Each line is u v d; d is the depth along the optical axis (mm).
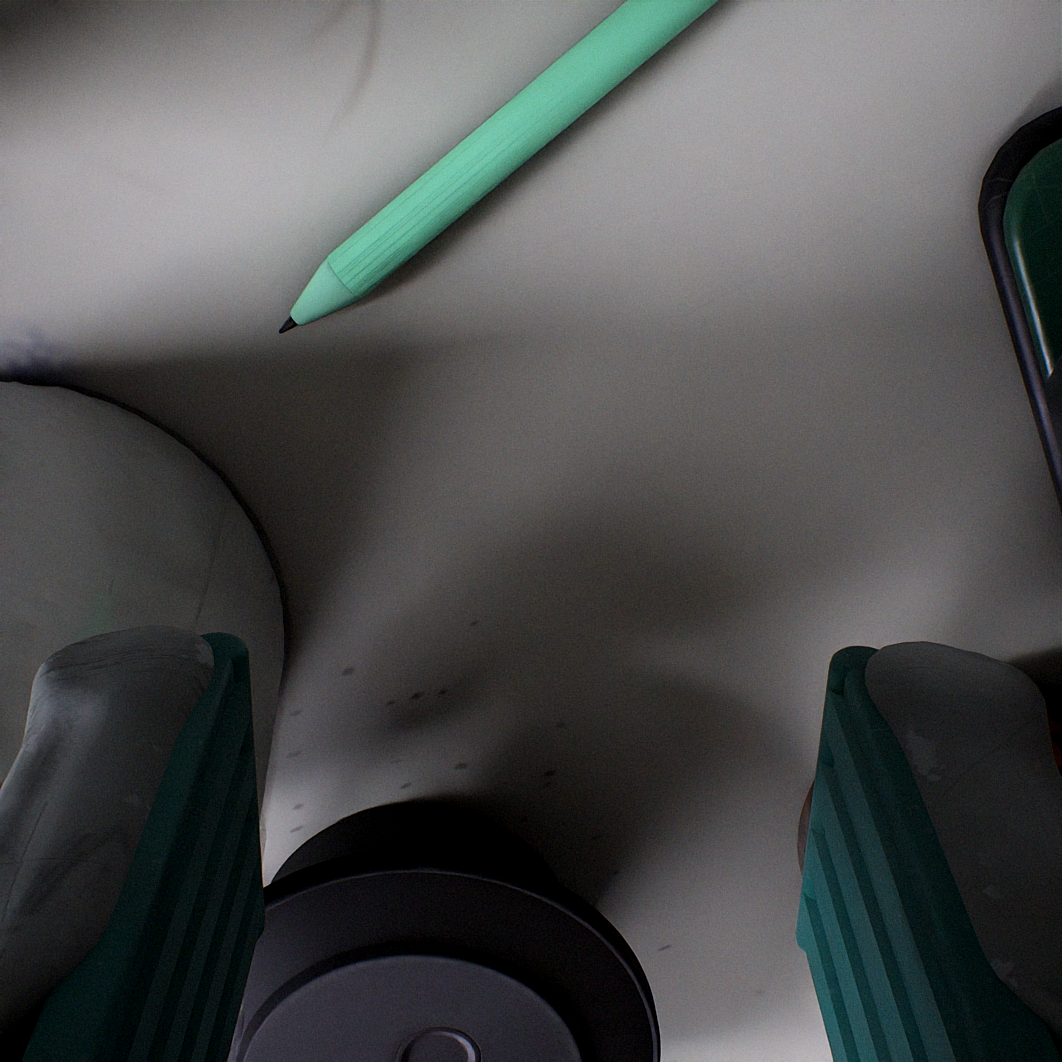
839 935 106
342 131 286
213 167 288
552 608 330
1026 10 283
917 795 96
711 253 299
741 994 376
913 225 298
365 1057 318
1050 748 102
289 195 291
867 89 287
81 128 284
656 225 296
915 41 284
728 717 343
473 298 301
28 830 91
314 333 302
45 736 100
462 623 330
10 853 90
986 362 311
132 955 83
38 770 97
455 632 331
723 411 313
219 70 281
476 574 326
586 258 298
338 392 308
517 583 327
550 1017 315
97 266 295
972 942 85
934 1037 84
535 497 319
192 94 282
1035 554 329
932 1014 85
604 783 349
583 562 326
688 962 371
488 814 351
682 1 269
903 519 325
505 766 346
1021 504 324
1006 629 337
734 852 358
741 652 336
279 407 308
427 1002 312
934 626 336
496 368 307
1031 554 329
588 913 315
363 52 281
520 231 296
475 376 307
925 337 308
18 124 283
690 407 312
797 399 312
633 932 367
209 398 307
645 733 344
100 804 92
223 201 291
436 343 304
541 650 334
